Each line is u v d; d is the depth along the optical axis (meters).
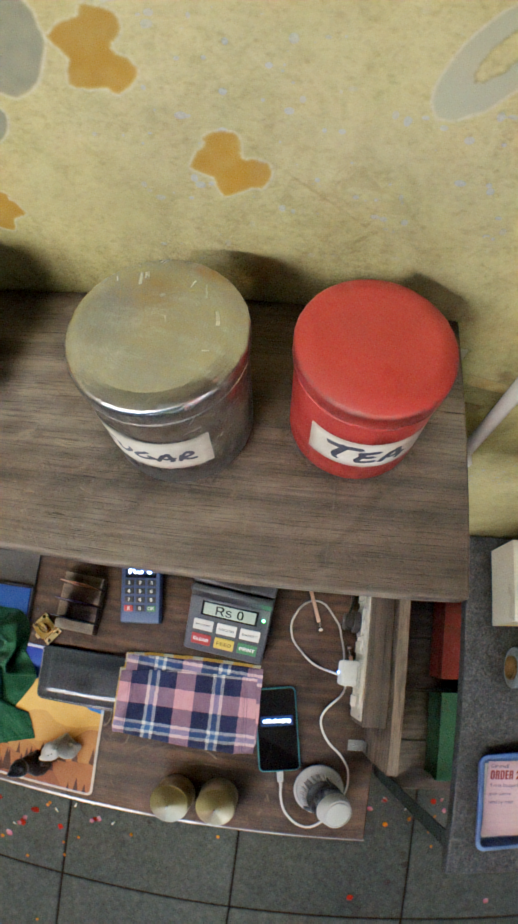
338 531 0.337
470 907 1.282
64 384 0.388
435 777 1.194
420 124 0.248
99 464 0.361
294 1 0.195
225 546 0.336
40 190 0.322
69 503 0.351
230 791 0.802
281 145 0.276
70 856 1.399
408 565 0.326
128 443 0.302
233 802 0.775
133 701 0.902
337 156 0.278
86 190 0.321
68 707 0.914
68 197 0.327
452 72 0.215
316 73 0.230
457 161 0.266
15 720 0.895
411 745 1.334
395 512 0.340
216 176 0.301
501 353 0.432
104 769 0.870
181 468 0.328
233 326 0.269
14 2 0.198
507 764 0.801
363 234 0.333
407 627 0.768
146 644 0.961
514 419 0.538
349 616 0.845
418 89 0.229
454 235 0.319
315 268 0.371
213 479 0.354
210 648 0.923
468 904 1.287
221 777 0.861
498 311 0.382
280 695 0.908
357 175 0.288
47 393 0.385
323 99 0.244
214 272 0.286
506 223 0.300
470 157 0.261
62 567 1.024
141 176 0.307
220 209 0.328
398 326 0.277
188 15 0.206
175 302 0.276
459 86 0.221
